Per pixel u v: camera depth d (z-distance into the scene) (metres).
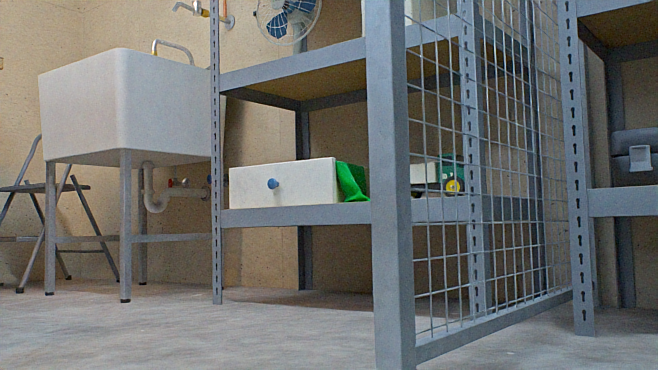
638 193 1.141
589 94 1.625
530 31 1.708
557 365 0.950
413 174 1.578
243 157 2.456
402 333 0.731
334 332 1.300
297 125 2.243
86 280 2.926
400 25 0.778
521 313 1.101
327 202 1.636
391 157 0.746
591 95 1.636
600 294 1.578
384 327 0.741
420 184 1.612
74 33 3.229
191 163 2.656
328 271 2.162
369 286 2.051
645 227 1.541
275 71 1.737
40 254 3.001
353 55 1.568
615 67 1.595
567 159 1.221
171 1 2.796
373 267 0.755
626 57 1.576
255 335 1.288
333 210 1.586
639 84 1.565
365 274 2.064
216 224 1.858
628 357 0.993
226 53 2.548
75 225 3.163
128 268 1.957
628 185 1.225
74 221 3.160
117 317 1.616
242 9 2.499
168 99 2.112
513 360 0.992
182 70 2.164
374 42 0.769
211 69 1.904
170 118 2.118
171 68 2.124
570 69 1.225
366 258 2.064
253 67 1.794
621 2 1.174
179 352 1.127
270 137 2.368
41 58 3.071
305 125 2.249
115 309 1.786
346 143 2.138
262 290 2.233
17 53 2.973
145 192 2.324
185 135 2.172
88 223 3.146
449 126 1.894
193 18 2.692
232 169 1.853
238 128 2.482
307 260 2.214
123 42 3.022
